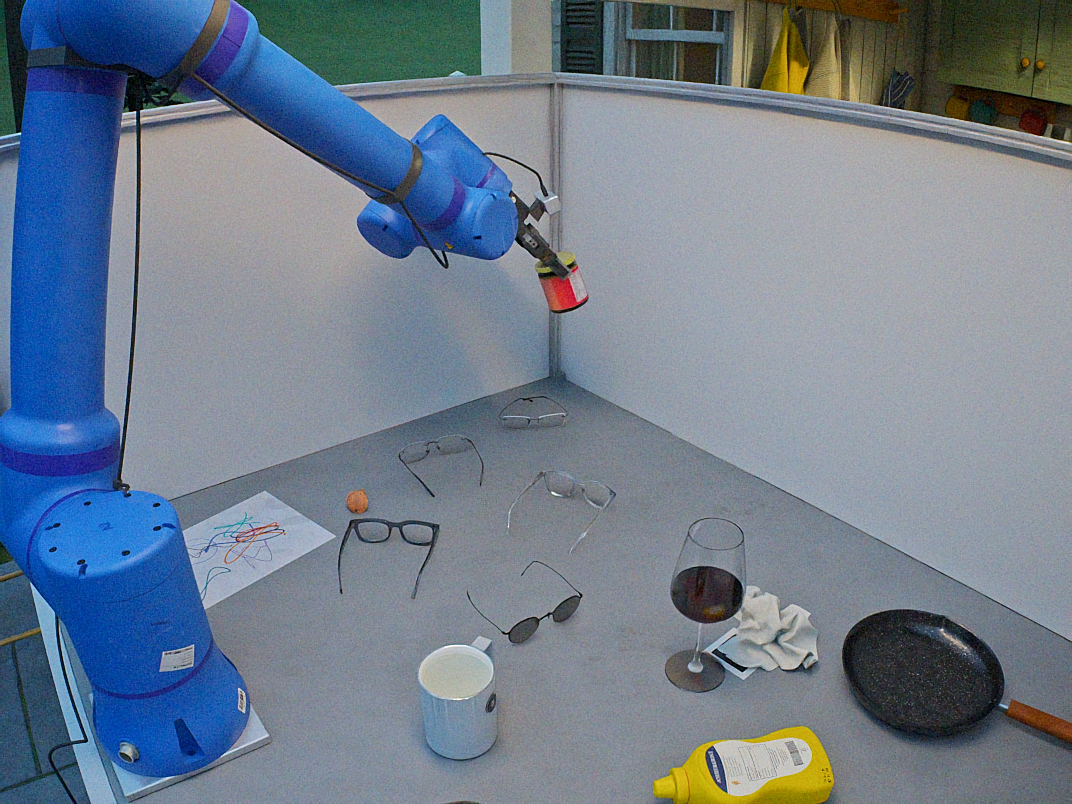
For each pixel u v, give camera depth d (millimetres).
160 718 772
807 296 1214
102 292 821
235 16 708
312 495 1357
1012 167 884
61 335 783
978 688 897
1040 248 885
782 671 968
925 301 1048
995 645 977
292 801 787
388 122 1346
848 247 1127
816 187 1141
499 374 1718
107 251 818
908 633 1001
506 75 1435
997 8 2282
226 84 734
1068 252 855
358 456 1481
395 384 1558
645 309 1524
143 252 1161
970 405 1030
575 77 1461
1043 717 809
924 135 973
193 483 1354
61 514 764
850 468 1234
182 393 1285
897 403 1131
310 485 1387
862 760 825
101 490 837
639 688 952
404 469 1439
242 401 1363
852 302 1149
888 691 913
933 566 1144
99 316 823
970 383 1022
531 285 1685
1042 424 944
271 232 1287
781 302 1259
